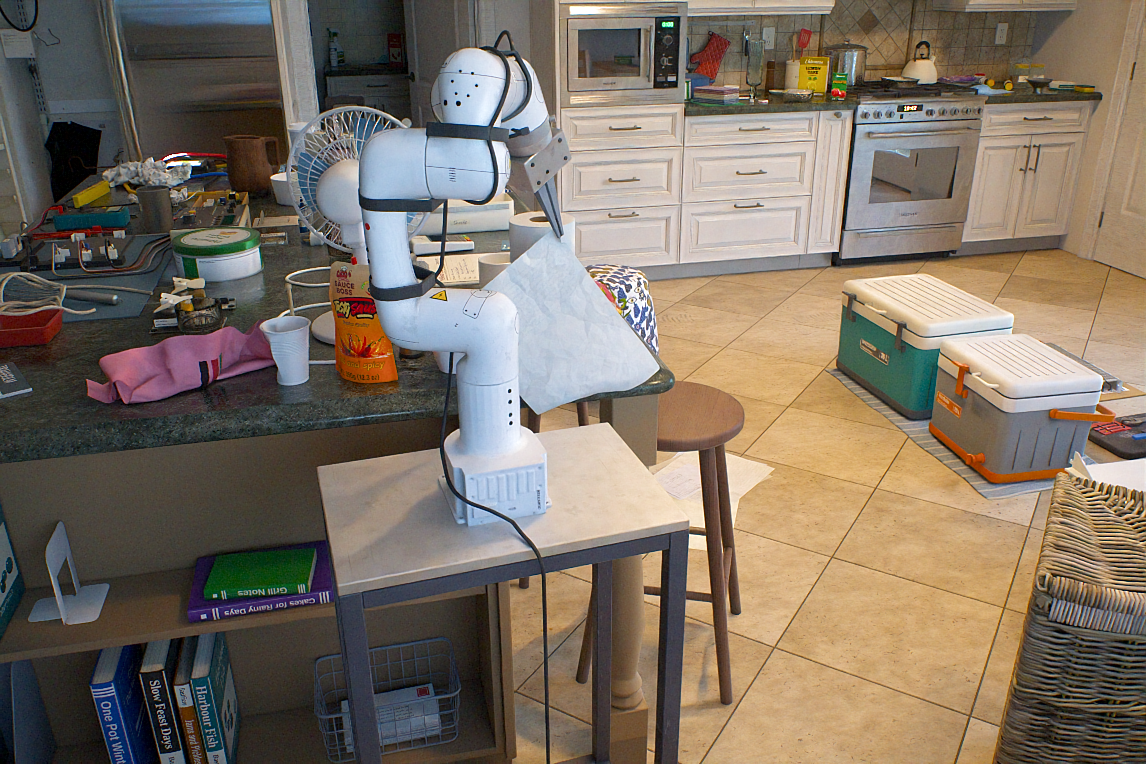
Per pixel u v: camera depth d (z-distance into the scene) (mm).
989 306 3467
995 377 2931
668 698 1315
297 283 2021
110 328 1782
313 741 1875
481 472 1168
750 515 2872
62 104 4421
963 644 2309
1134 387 3708
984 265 5306
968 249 5493
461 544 1155
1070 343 4178
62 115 4430
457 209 2390
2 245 2155
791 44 5330
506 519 1177
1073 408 2928
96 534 1709
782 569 2609
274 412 1450
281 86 4210
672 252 4991
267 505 1765
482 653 1941
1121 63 5010
